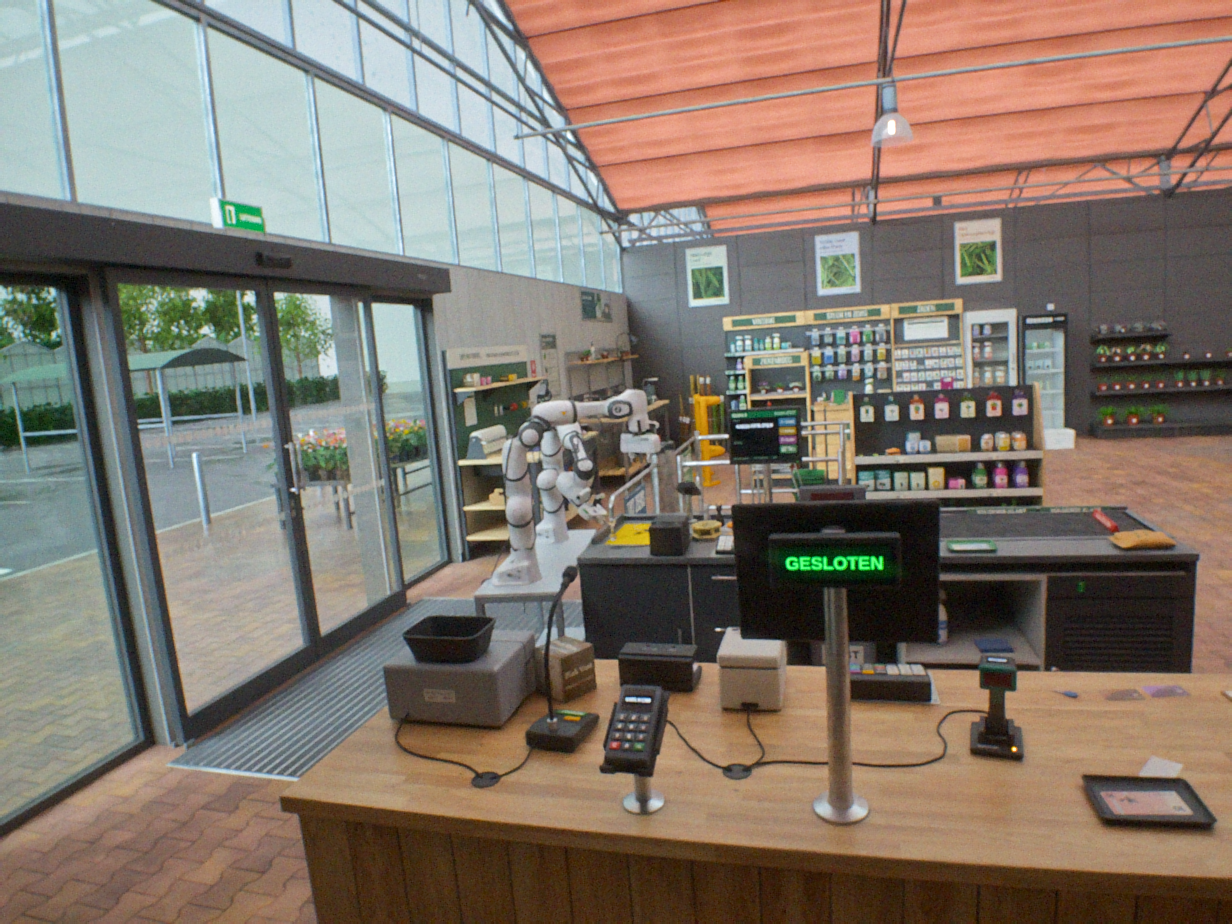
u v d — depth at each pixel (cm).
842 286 1164.4
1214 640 395.8
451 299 676.5
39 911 253.5
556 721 166.5
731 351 1218.4
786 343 1164.7
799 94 749.6
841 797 134.5
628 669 191.9
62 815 313.6
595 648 342.6
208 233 387.0
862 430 510.3
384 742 174.4
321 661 471.0
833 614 129.8
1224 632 404.2
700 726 171.3
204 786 332.3
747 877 133.3
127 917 249.5
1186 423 1038.7
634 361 1268.4
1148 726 153.5
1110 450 972.4
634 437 341.8
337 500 497.7
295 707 406.9
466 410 686.3
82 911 253.1
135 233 344.1
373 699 410.8
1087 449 992.8
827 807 135.8
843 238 1153.0
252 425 425.7
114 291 340.1
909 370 1132.7
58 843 293.5
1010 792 136.6
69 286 340.1
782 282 1187.2
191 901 256.7
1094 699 166.9
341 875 158.0
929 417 497.8
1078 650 289.9
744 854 129.2
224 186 429.6
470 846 147.9
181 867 275.8
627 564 332.2
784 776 148.8
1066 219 1070.0
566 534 412.9
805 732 164.8
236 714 403.5
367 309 535.3
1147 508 674.4
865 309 1152.4
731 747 161.3
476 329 722.5
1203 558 527.2
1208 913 113.7
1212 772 135.5
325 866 158.7
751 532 135.7
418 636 179.0
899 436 504.6
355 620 508.1
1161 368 1067.4
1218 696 162.2
